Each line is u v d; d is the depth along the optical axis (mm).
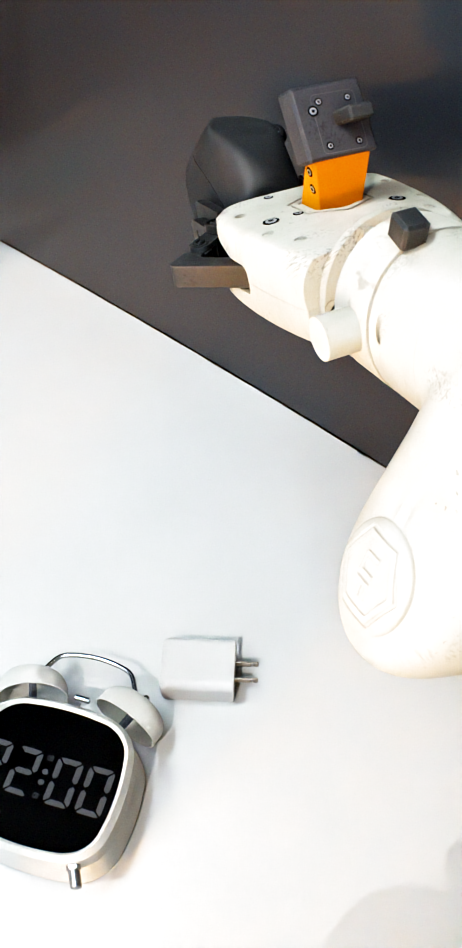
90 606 637
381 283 307
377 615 276
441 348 272
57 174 781
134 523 685
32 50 680
